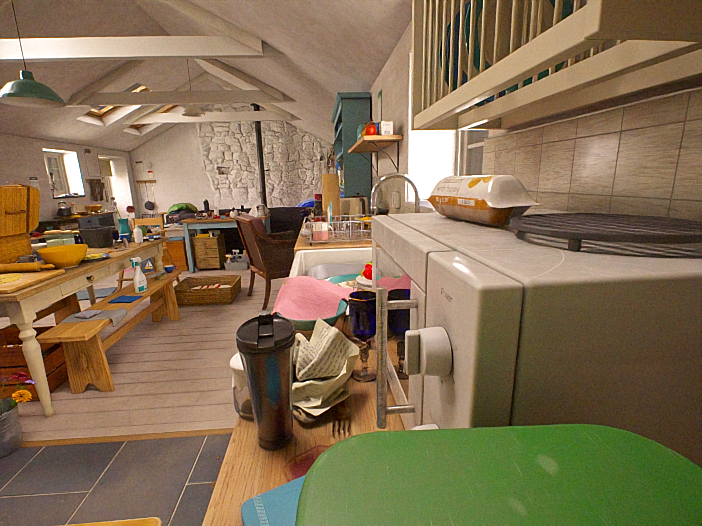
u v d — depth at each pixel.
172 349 2.694
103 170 7.303
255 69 4.219
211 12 2.904
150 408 1.985
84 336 1.909
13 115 4.357
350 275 1.133
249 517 0.344
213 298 3.640
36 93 2.143
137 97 4.776
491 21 0.598
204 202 5.094
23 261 2.131
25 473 1.538
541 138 0.733
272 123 7.803
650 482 0.152
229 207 8.210
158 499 1.402
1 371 2.000
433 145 1.855
